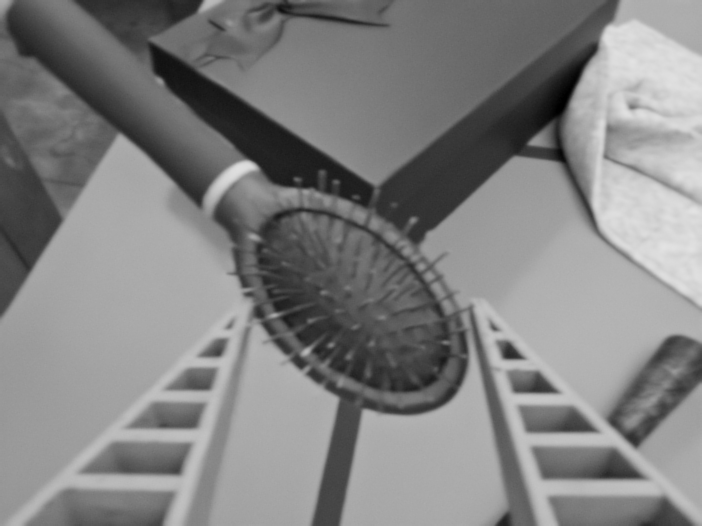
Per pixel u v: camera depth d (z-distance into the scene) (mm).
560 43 507
